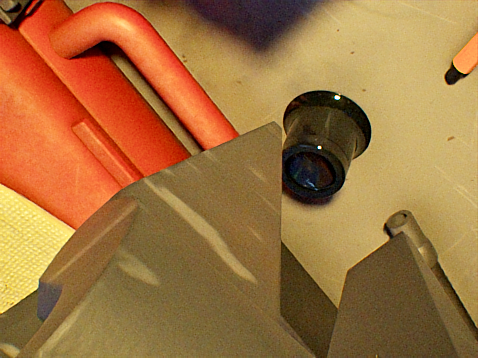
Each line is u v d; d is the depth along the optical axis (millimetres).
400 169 456
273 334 73
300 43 430
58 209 442
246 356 70
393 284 141
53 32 429
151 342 67
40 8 432
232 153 117
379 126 445
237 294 74
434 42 413
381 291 143
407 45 417
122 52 459
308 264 507
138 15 419
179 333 68
